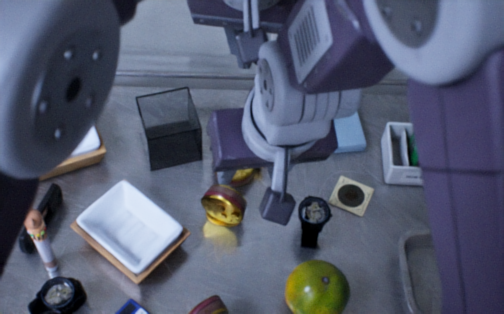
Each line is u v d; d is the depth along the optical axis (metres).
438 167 0.327
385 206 1.026
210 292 0.940
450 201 0.325
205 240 0.982
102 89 0.340
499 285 0.305
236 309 0.929
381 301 0.945
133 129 1.079
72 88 0.310
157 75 1.079
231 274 0.956
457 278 0.339
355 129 1.080
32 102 0.287
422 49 0.289
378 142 1.088
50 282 0.883
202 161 1.053
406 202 1.032
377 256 0.981
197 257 0.967
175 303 0.929
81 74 0.313
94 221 0.952
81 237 0.975
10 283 0.933
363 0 0.327
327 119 0.543
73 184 1.021
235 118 0.652
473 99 0.285
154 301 0.930
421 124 0.331
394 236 1.000
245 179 1.016
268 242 0.985
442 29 0.271
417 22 0.284
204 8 0.624
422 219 1.017
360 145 1.068
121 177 1.031
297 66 0.479
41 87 0.287
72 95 0.313
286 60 0.506
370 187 1.043
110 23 0.321
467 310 0.339
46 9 0.277
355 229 1.003
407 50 0.301
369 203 1.028
